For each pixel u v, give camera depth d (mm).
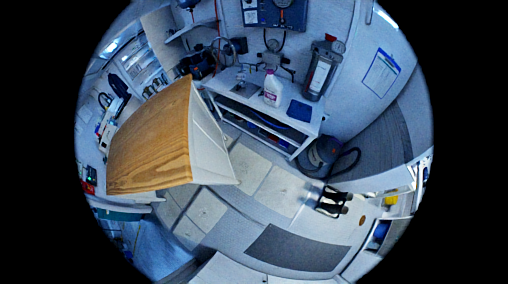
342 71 458
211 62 1065
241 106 988
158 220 707
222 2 348
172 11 400
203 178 327
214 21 551
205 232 734
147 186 203
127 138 318
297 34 436
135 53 819
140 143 289
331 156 782
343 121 750
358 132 685
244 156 1164
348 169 636
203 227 766
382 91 286
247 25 458
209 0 330
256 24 430
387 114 316
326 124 930
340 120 769
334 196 696
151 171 230
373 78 297
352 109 600
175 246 533
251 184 1012
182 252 501
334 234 571
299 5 207
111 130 446
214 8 424
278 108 646
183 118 323
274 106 633
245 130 1194
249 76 848
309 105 640
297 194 917
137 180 208
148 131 316
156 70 1720
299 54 559
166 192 948
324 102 658
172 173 230
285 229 740
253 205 904
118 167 225
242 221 820
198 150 393
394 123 232
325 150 809
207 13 484
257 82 793
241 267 433
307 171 899
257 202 917
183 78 488
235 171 1088
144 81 1547
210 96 981
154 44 621
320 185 926
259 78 822
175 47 956
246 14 377
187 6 306
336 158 794
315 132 548
